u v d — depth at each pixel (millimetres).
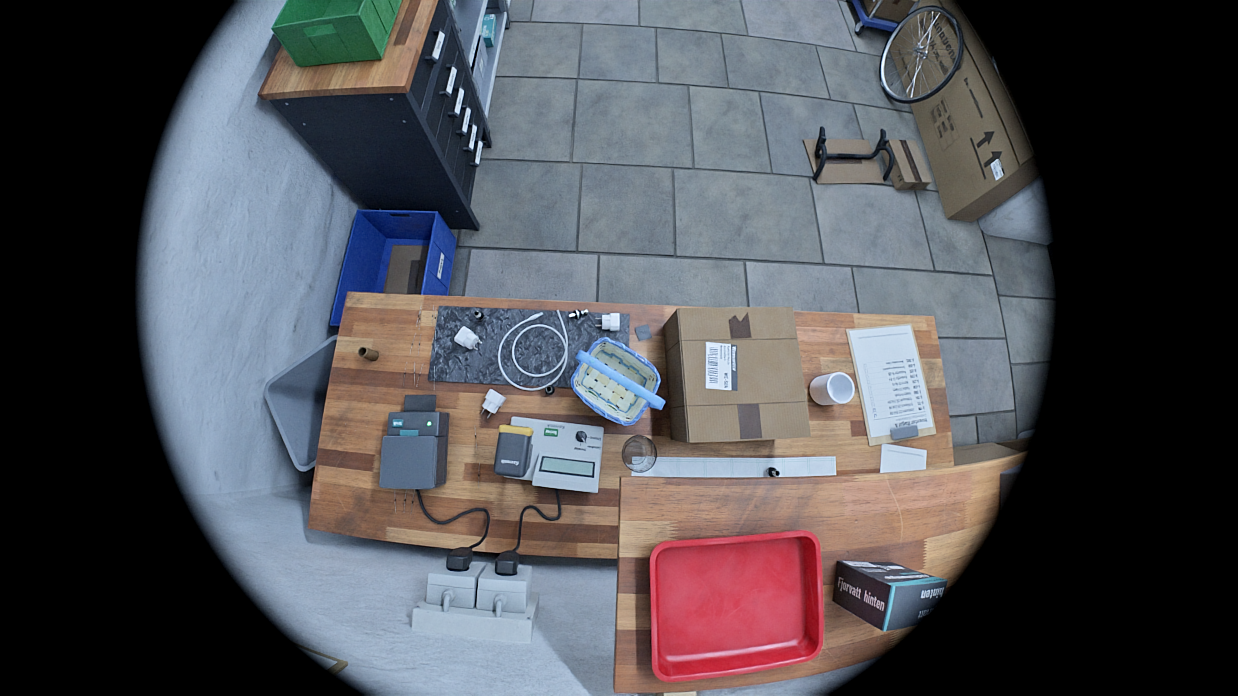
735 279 2029
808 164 2262
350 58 1135
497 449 801
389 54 1161
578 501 942
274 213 1331
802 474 968
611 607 733
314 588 653
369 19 1052
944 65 2032
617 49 2500
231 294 1152
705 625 432
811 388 1013
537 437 957
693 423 834
